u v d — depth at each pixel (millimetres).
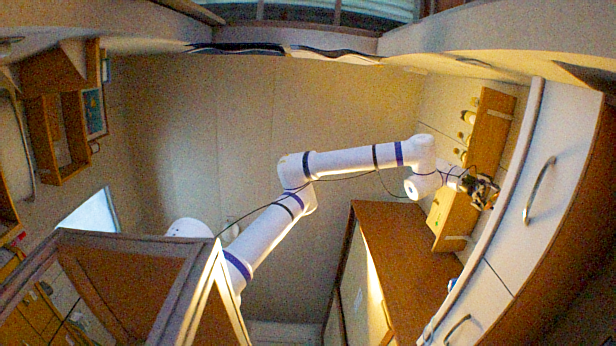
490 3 387
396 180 2120
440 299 962
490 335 450
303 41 1283
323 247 2422
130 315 505
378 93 1803
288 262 2504
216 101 1815
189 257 354
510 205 446
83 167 1201
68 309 1111
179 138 1929
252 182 2111
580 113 257
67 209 1219
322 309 2864
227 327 438
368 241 1349
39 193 965
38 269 301
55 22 290
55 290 1025
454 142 1371
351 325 1571
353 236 1813
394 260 1210
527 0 279
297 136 1946
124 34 601
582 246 341
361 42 1284
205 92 1778
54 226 1094
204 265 340
